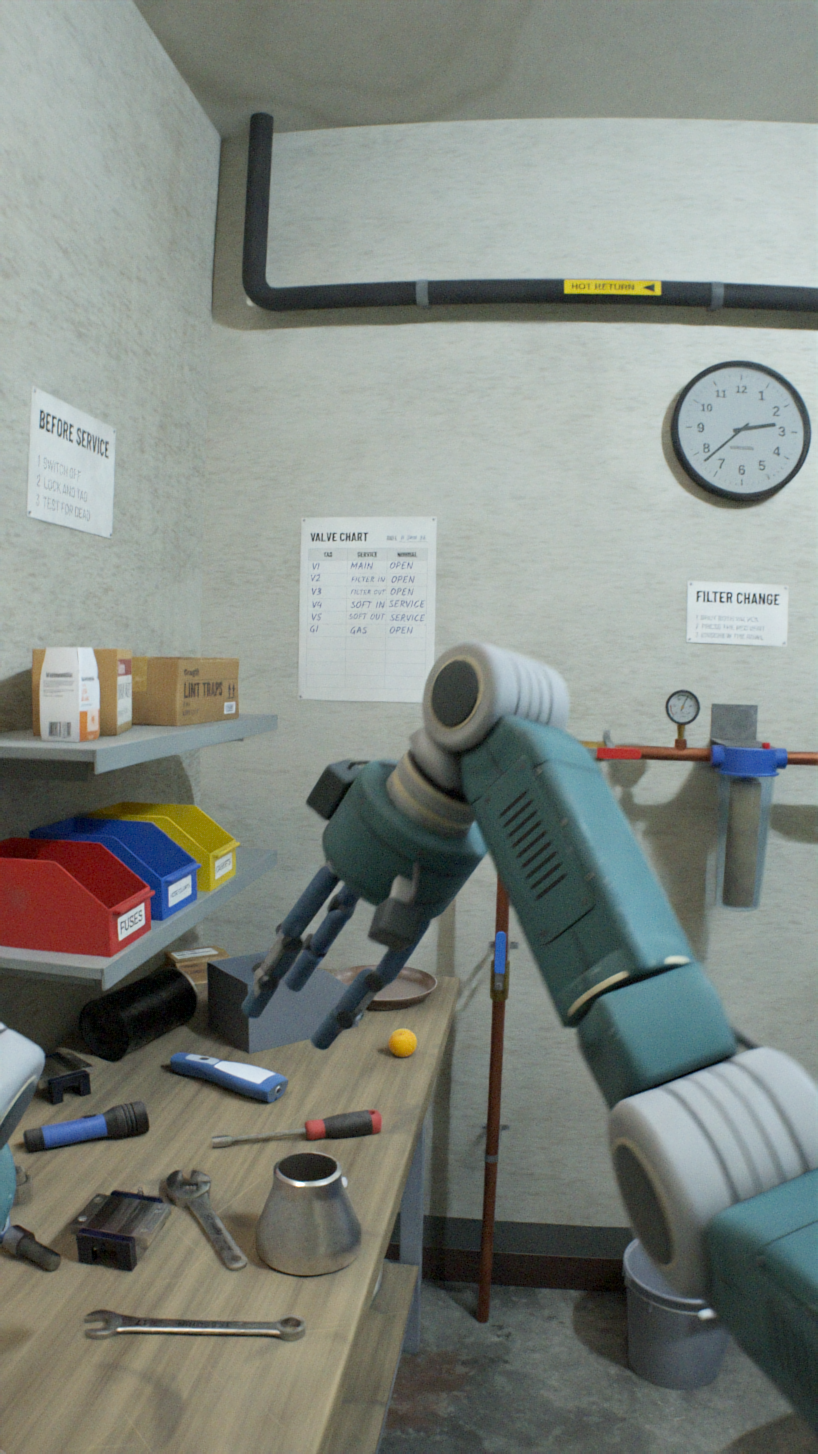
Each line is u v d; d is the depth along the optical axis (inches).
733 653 78.70
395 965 26.29
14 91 46.88
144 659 59.75
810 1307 11.29
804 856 79.54
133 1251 36.16
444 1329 80.38
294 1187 36.91
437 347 79.34
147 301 67.88
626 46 64.51
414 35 64.36
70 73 52.51
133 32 60.09
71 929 46.95
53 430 55.85
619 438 78.14
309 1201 36.92
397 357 79.88
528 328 78.15
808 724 78.41
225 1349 31.72
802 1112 15.40
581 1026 18.90
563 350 77.96
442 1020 66.74
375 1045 61.91
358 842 24.22
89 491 61.37
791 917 80.19
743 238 74.81
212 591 84.11
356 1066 58.42
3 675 52.45
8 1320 32.12
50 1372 29.60
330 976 63.27
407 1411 69.64
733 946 81.12
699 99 70.98
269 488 82.51
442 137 77.23
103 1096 52.23
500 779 21.99
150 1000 59.35
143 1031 57.84
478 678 22.60
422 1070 58.06
